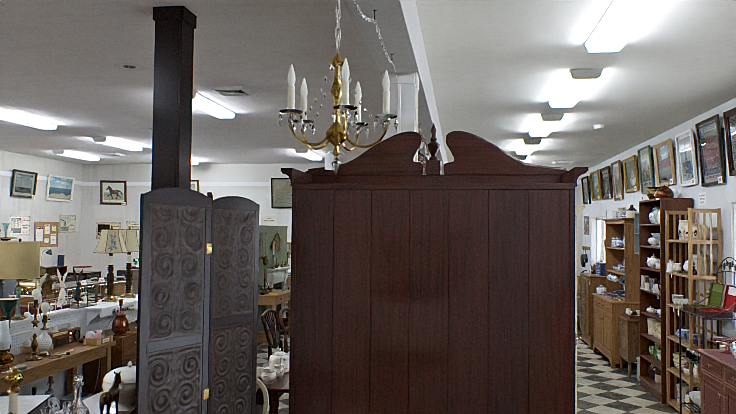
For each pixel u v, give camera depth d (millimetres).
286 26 4626
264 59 5537
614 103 6269
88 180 15027
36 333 5486
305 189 2413
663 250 7012
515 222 2302
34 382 5463
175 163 4182
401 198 2362
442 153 8643
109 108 7909
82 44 5139
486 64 4849
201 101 7097
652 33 4051
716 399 5142
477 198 2324
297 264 2406
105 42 5076
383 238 2365
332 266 2387
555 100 5867
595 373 8409
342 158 13229
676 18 3762
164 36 4228
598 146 9439
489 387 2291
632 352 8170
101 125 9246
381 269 2362
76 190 14847
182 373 3073
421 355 2329
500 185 2313
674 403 6747
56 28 4730
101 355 5756
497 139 8826
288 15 4387
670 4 3532
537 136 8029
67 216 14508
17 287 5329
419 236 2347
